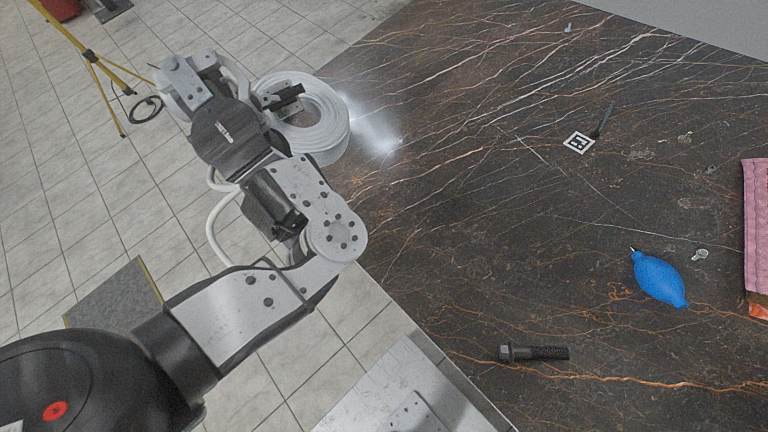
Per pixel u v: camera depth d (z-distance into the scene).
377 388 0.828
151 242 1.807
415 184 0.681
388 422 0.781
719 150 0.595
